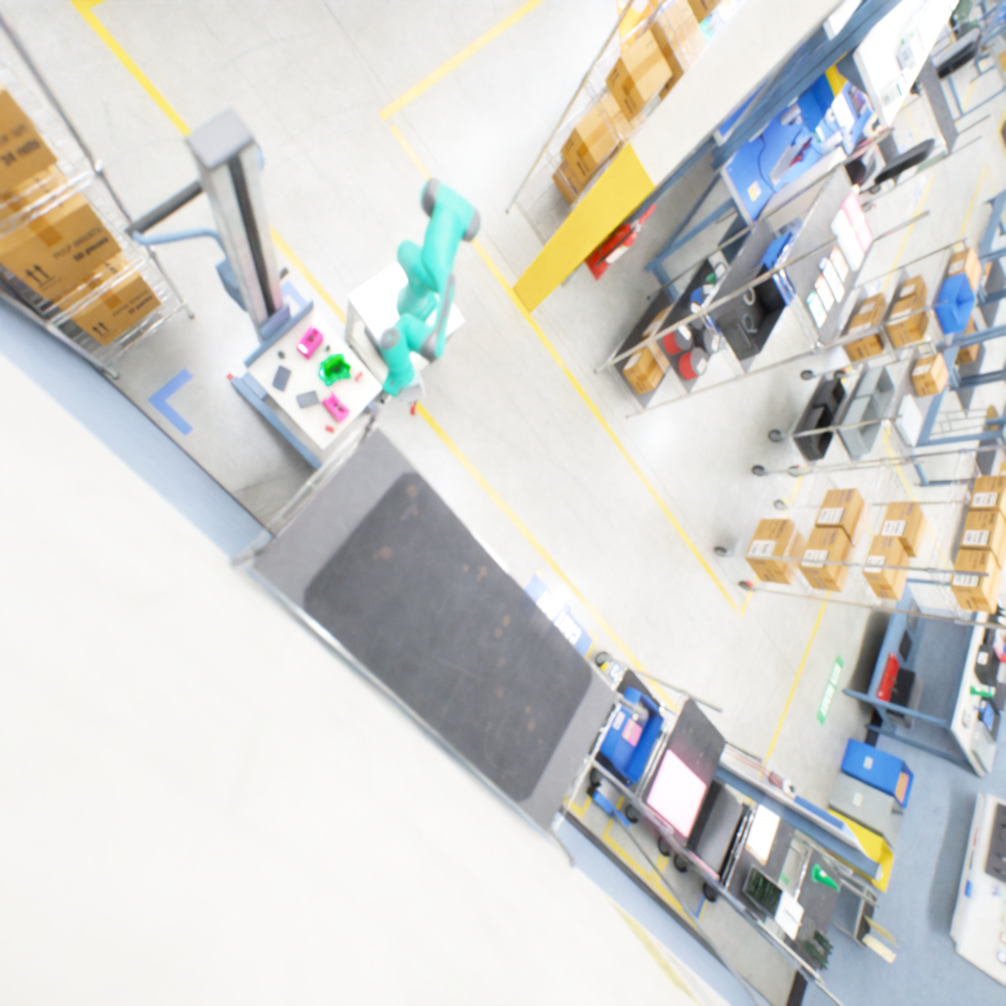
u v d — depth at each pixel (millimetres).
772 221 2595
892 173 3655
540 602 2798
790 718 3882
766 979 3549
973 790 3640
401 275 1921
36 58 1846
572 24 3198
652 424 3330
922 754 4015
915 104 5828
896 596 2645
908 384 3336
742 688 3619
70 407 976
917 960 3295
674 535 3368
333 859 406
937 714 4118
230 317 2112
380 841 506
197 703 434
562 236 2272
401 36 2592
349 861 424
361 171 2439
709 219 2784
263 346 1564
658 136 1656
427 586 1119
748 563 3431
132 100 1987
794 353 4232
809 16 1204
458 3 2779
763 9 1253
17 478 512
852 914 3692
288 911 314
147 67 2020
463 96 2757
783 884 3711
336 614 1018
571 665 1302
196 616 604
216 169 836
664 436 3380
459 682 1143
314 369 1696
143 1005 201
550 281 2549
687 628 3374
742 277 2336
